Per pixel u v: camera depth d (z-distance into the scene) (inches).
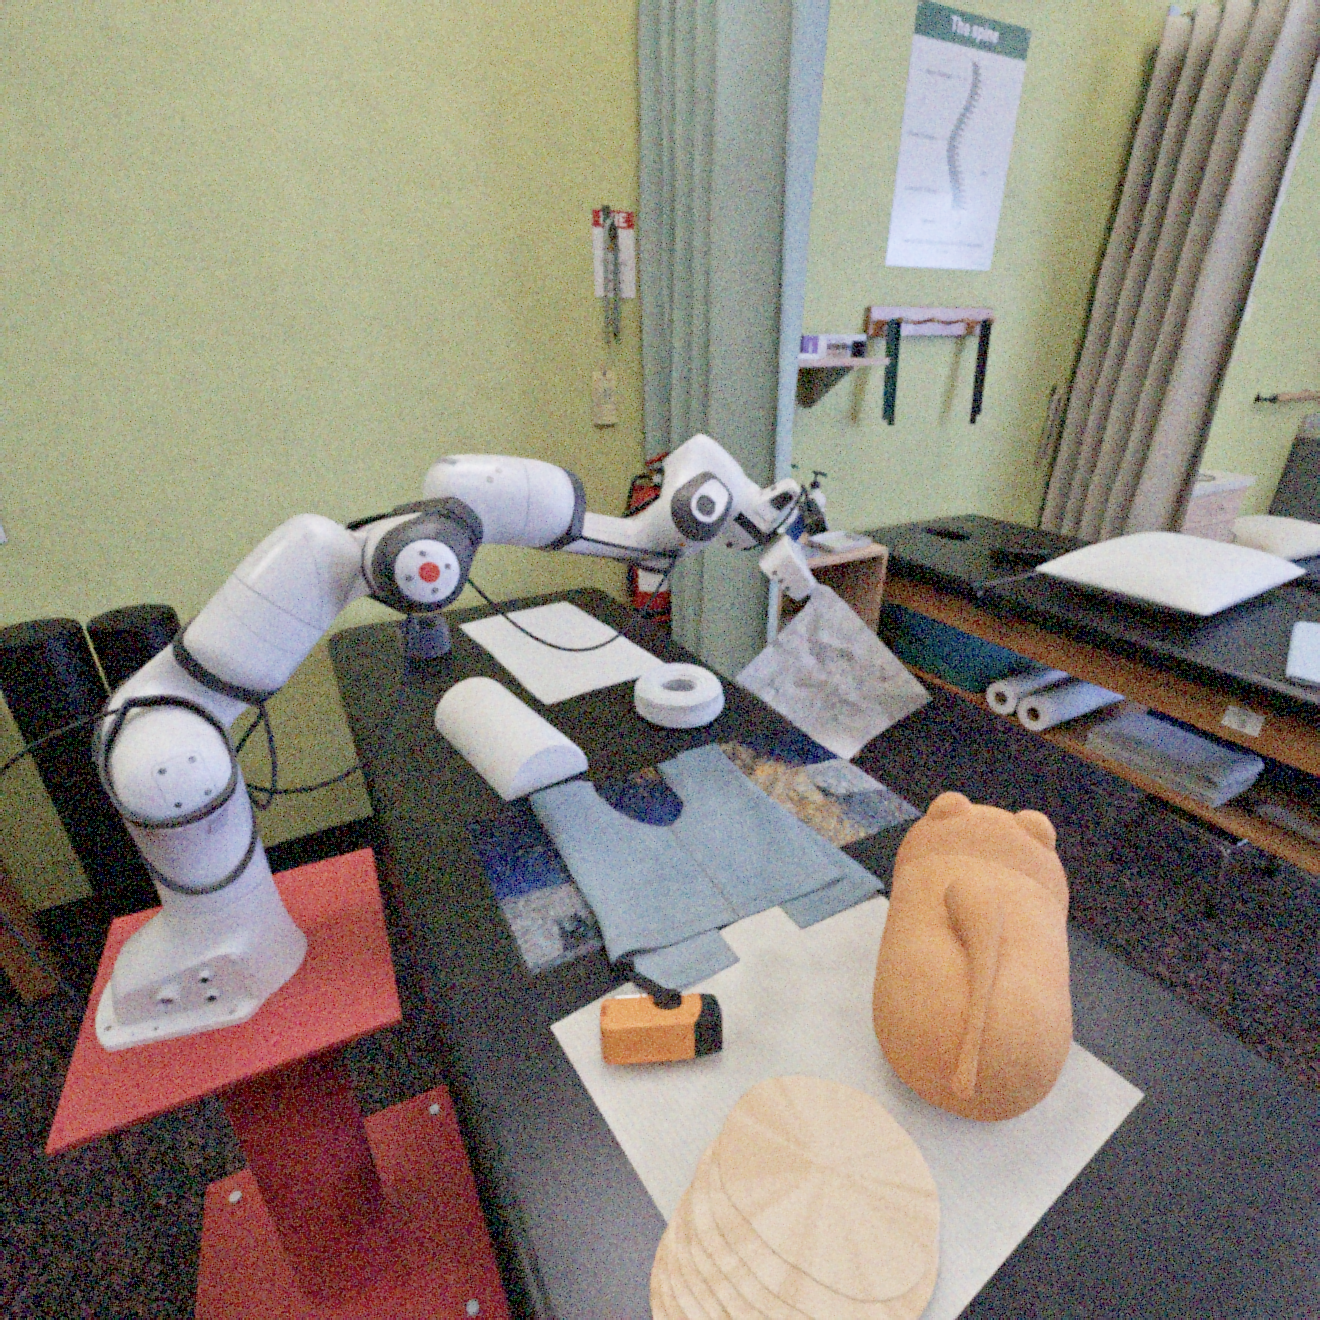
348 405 66.55
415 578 29.29
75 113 51.32
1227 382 137.80
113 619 55.00
